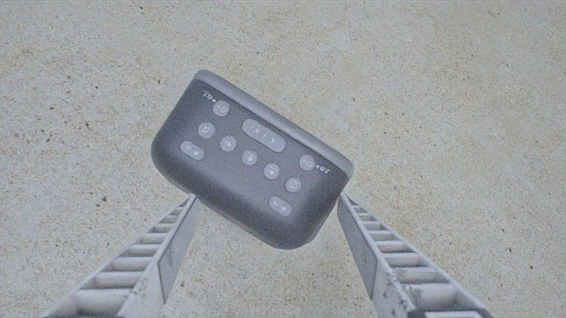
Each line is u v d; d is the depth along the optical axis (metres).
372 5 0.333
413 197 0.289
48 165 0.247
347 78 0.308
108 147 0.257
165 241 0.149
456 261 0.281
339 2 0.327
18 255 0.230
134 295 0.113
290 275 0.256
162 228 0.165
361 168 0.288
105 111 0.264
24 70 0.261
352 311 0.257
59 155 0.250
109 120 0.262
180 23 0.293
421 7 0.343
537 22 0.364
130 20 0.286
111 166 0.254
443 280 0.125
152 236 0.154
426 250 0.279
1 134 0.247
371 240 0.151
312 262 0.261
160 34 0.288
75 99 0.262
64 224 0.239
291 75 0.299
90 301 0.115
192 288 0.243
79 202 0.244
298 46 0.307
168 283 0.146
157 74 0.278
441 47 0.334
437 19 0.342
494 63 0.340
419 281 0.129
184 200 0.197
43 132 0.252
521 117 0.329
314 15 0.319
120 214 0.247
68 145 0.253
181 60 0.285
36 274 0.229
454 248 0.284
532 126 0.329
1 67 0.259
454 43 0.338
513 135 0.322
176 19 0.294
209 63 0.289
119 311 0.106
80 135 0.256
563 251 0.300
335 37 0.316
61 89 0.262
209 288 0.244
